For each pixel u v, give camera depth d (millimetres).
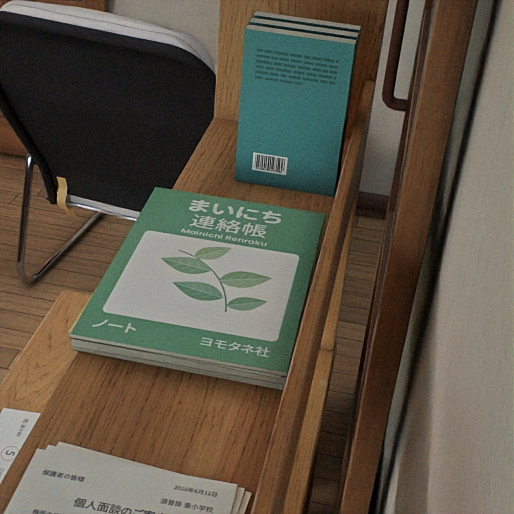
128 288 784
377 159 2980
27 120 2201
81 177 2408
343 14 1035
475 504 391
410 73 2798
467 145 754
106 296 772
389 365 886
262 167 991
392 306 847
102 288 781
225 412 700
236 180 1007
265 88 940
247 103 953
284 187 999
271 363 716
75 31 1842
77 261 2694
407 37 2739
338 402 2270
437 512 520
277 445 565
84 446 659
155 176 2260
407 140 1188
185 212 896
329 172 978
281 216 904
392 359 881
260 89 941
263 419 697
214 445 670
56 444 659
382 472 1179
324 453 2121
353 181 911
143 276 800
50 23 1856
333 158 968
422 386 781
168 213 892
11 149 3189
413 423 809
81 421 680
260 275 816
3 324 2424
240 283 803
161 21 2867
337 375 2356
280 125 959
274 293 794
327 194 993
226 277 809
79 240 2789
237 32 1072
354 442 953
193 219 887
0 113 3129
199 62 1802
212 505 617
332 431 2183
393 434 1084
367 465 965
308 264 836
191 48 1827
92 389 710
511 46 560
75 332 729
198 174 1012
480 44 804
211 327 748
